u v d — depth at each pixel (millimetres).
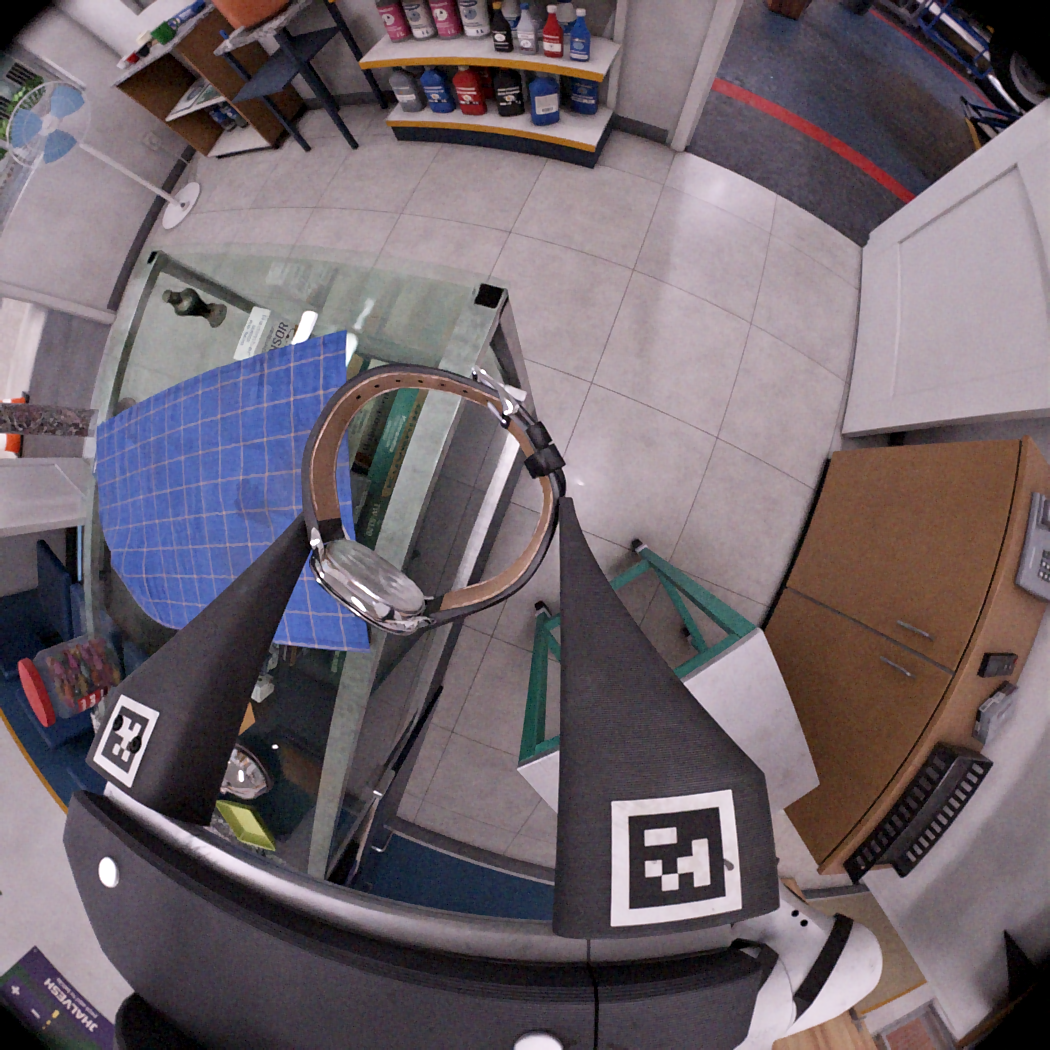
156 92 569
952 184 376
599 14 478
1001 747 315
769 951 158
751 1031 95
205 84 679
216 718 65
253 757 358
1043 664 281
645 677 60
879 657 578
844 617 783
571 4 437
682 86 678
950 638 426
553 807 494
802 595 998
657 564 914
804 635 902
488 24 549
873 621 661
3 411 646
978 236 360
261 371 311
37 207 522
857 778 507
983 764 330
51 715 253
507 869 1342
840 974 105
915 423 696
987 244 338
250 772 342
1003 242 280
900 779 403
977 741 367
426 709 1074
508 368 480
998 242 297
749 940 190
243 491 321
